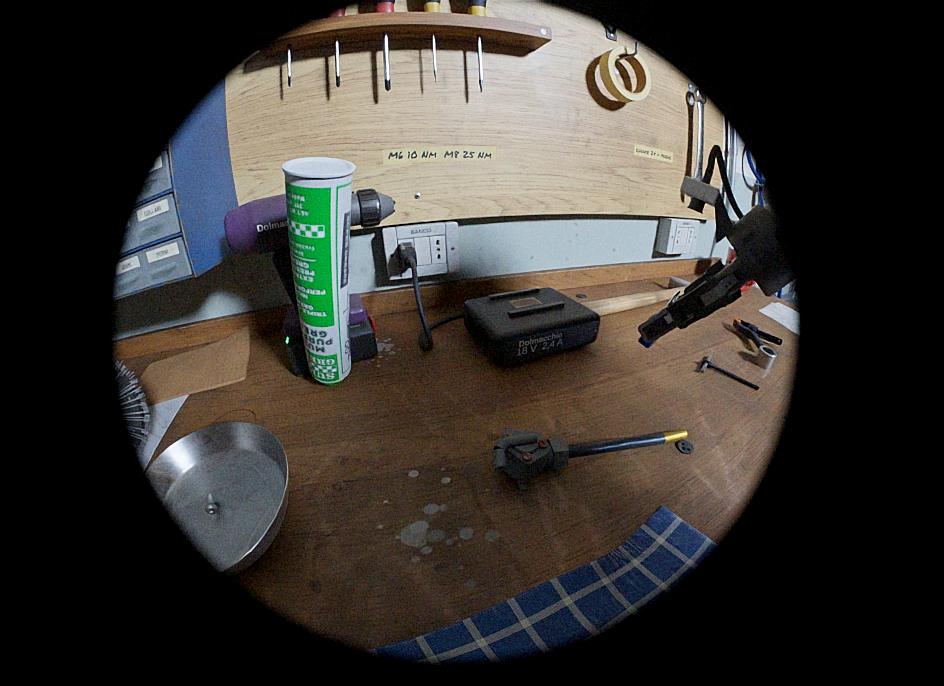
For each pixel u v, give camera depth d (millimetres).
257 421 269
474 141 394
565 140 420
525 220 500
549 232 521
